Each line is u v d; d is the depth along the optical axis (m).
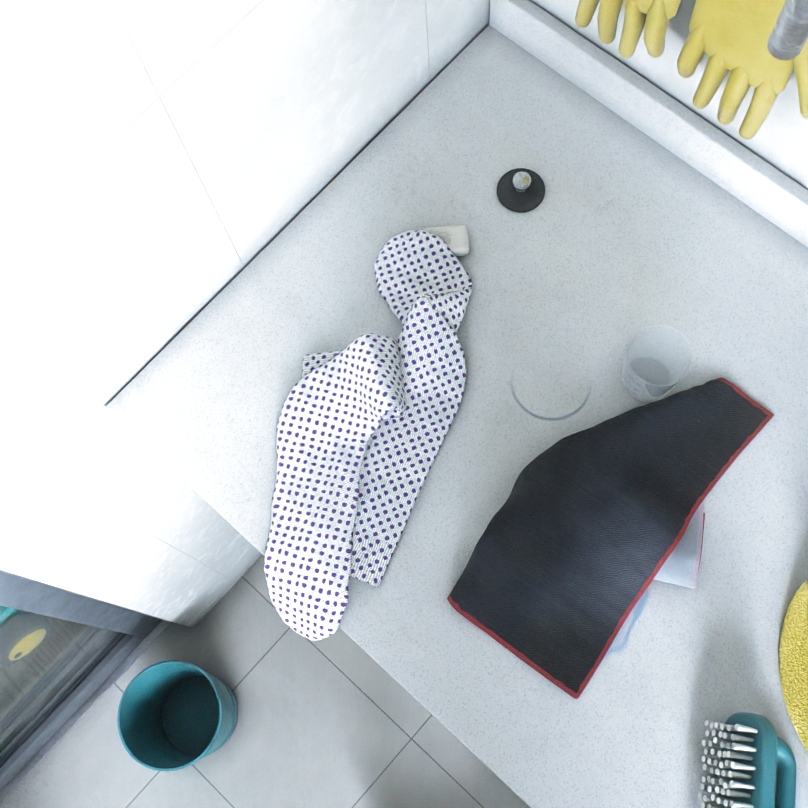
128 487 1.184
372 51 0.955
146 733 1.688
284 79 0.869
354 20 0.894
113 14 0.661
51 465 1.002
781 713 0.874
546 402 0.973
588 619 0.906
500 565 0.896
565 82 1.079
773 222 1.010
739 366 0.971
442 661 0.906
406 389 0.973
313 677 1.786
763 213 1.010
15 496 0.987
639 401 0.967
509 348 0.992
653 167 1.042
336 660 1.792
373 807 1.714
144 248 0.874
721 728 0.833
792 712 0.870
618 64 1.012
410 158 1.064
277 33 0.817
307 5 0.823
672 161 1.042
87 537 1.188
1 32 0.599
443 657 0.907
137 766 1.760
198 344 1.016
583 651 0.898
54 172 0.718
